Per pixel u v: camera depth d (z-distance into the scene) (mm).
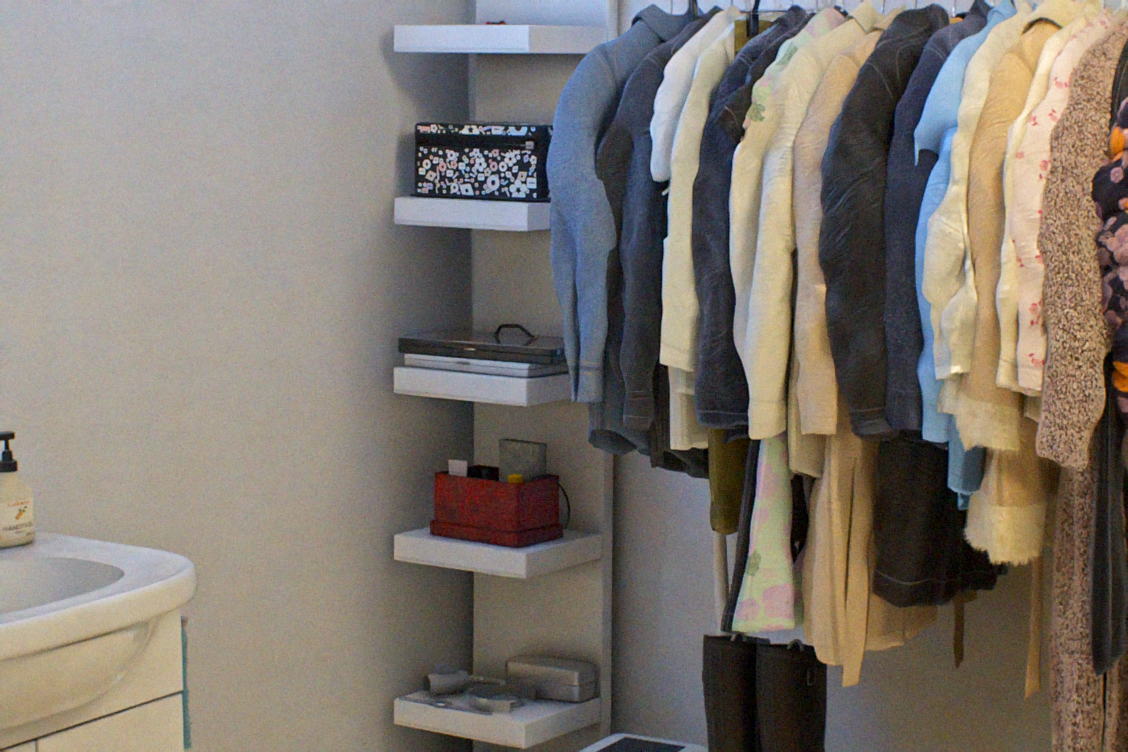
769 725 4198
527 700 4839
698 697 4848
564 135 4165
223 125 4416
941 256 3783
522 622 4961
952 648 4530
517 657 4905
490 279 4927
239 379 4498
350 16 4668
